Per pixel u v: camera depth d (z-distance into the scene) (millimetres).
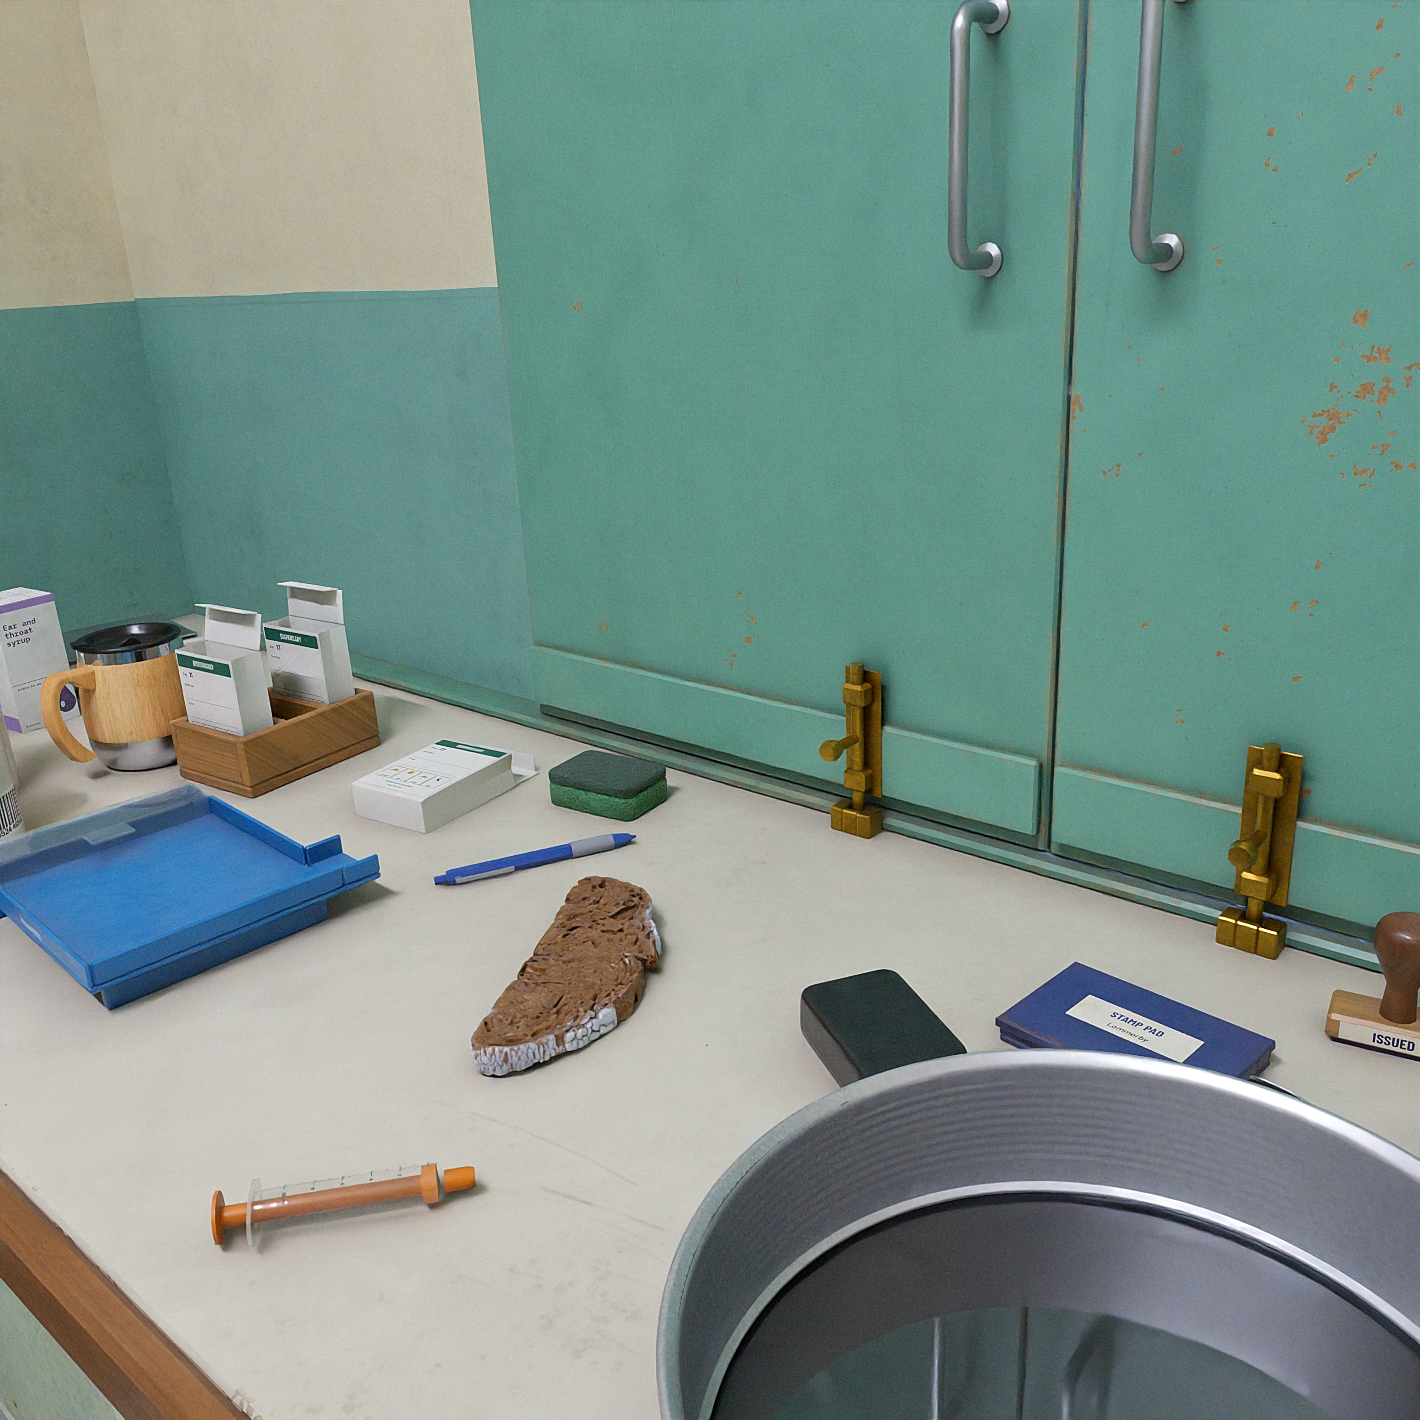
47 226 1316
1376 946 590
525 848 857
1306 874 675
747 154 783
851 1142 485
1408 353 582
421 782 905
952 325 726
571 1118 584
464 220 1018
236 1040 657
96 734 1011
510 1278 493
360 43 1038
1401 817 642
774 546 858
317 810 935
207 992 703
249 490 1354
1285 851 677
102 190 1350
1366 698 637
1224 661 679
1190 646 689
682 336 858
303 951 740
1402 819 642
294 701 1028
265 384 1275
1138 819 730
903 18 693
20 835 893
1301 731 663
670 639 949
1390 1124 553
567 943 709
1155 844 727
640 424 907
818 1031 607
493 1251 507
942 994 666
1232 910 700
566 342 932
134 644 1024
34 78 1282
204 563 1466
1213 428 648
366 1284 494
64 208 1326
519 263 940
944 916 743
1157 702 710
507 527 1092
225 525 1409
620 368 904
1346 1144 447
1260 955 685
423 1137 576
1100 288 665
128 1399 471
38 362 1334
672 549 922
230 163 1206
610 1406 436
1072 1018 616
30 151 1292
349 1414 438
